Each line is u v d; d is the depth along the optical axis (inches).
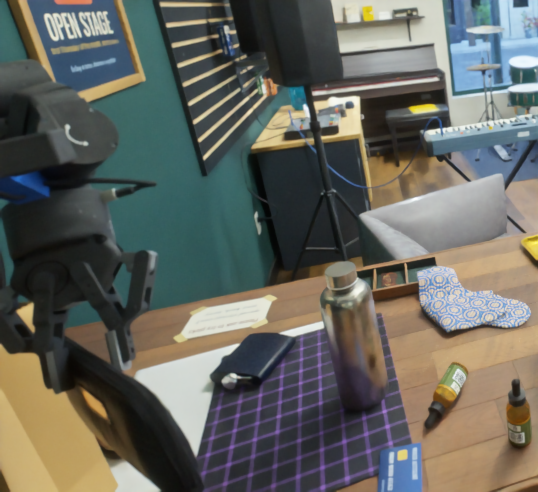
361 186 110.11
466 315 35.73
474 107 221.15
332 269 27.16
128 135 58.67
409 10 196.24
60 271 17.81
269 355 32.51
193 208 74.68
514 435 25.23
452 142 98.09
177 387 31.60
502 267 42.54
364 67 197.42
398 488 23.84
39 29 44.85
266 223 117.16
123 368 17.78
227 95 99.46
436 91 211.88
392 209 79.09
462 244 82.22
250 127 116.77
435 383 30.29
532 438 26.05
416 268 43.06
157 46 71.14
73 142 17.02
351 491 23.97
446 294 38.88
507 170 175.33
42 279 17.34
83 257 18.10
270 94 132.41
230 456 26.28
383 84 196.81
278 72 86.62
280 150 111.31
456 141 98.27
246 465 25.68
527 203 147.22
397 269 42.82
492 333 34.36
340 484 24.27
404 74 201.90
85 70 51.15
